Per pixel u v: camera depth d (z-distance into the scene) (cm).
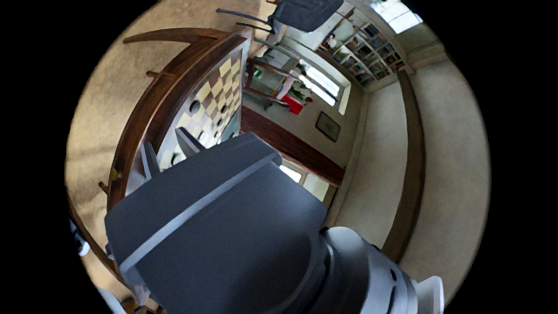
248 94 144.6
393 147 139.8
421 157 78.7
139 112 11.1
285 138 157.1
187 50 12.4
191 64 11.3
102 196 22.6
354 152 216.0
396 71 121.9
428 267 35.3
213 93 22.4
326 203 202.1
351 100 219.6
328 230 7.1
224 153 5.3
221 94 25.1
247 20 57.3
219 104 29.3
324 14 25.4
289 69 116.5
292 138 168.2
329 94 233.9
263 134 152.4
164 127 13.9
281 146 164.8
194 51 13.1
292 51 198.4
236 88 32.9
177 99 13.7
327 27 107.6
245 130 145.7
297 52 200.7
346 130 212.7
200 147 6.5
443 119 50.5
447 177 48.5
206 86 18.0
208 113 26.4
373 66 152.2
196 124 23.7
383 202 130.2
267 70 158.5
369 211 145.7
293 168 274.3
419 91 86.3
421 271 40.5
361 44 121.8
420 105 89.7
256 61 56.1
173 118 14.3
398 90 136.3
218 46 12.5
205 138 33.6
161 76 11.6
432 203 62.8
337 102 242.3
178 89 12.4
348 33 114.0
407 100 103.1
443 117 49.8
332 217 202.0
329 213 204.3
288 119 173.7
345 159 212.8
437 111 58.7
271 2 38.8
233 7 29.3
